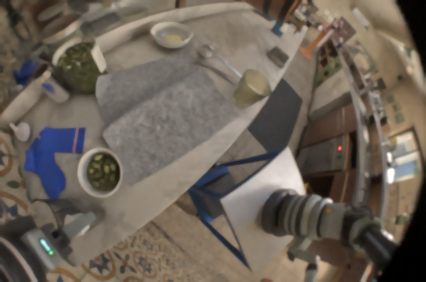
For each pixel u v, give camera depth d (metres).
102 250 0.203
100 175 0.236
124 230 0.229
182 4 0.413
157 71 0.374
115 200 0.251
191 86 0.349
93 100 0.330
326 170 0.646
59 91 0.277
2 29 0.102
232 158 1.213
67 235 0.092
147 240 0.632
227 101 0.356
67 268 0.149
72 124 0.301
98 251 0.200
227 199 0.343
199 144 0.307
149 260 0.453
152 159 0.287
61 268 0.136
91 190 0.225
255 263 0.257
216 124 0.328
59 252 0.063
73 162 0.269
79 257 0.184
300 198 0.243
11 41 0.141
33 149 0.247
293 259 0.138
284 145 1.304
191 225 0.975
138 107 0.311
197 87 0.351
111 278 0.218
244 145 1.269
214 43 0.456
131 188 0.264
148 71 0.371
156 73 0.371
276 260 0.789
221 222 0.992
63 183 0.244
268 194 0.350
